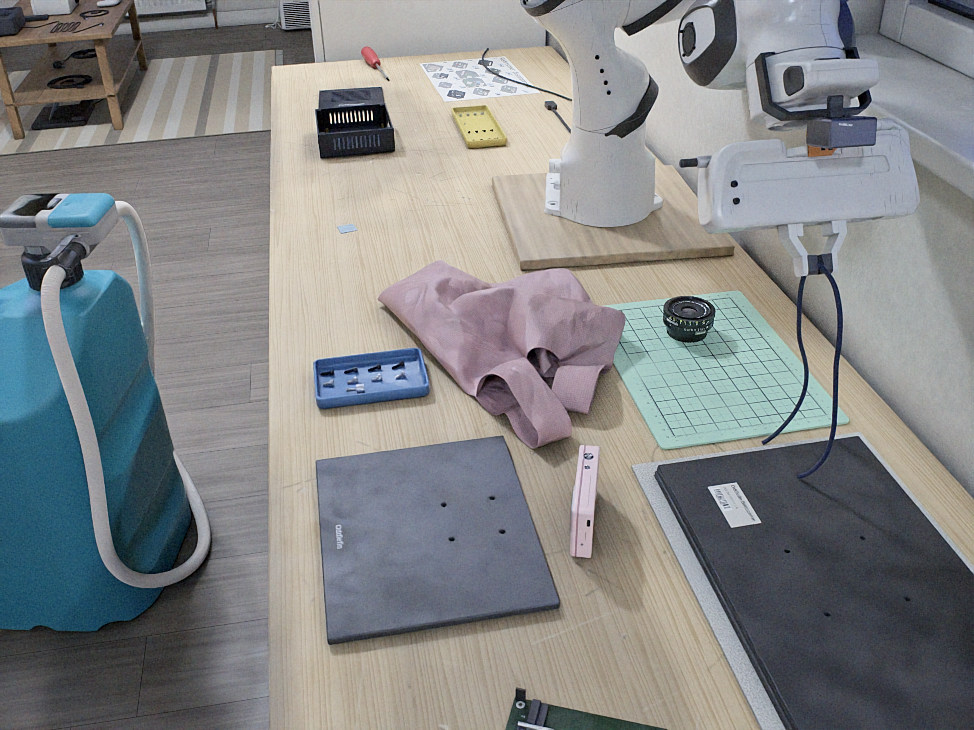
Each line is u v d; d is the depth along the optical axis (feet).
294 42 18.053
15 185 12.320
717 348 3.727
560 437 3.235
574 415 3.391
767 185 2.660
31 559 5.589
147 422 6.015
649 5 4.063
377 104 5.902
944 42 3.493
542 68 7.021
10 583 5.718
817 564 2.666
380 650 2.523
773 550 2.717
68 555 5.571
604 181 4.483
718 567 2.666
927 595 2.558
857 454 3.074
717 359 3.661
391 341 3.833
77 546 5.553
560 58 7.239
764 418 3.338
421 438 3.295
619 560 2.786
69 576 5.666
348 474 3.089
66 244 4.799
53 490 5.294
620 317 3.694
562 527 2.909
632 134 4.387
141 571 5.984
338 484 3.048
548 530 2.899
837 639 2.440
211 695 5.569
